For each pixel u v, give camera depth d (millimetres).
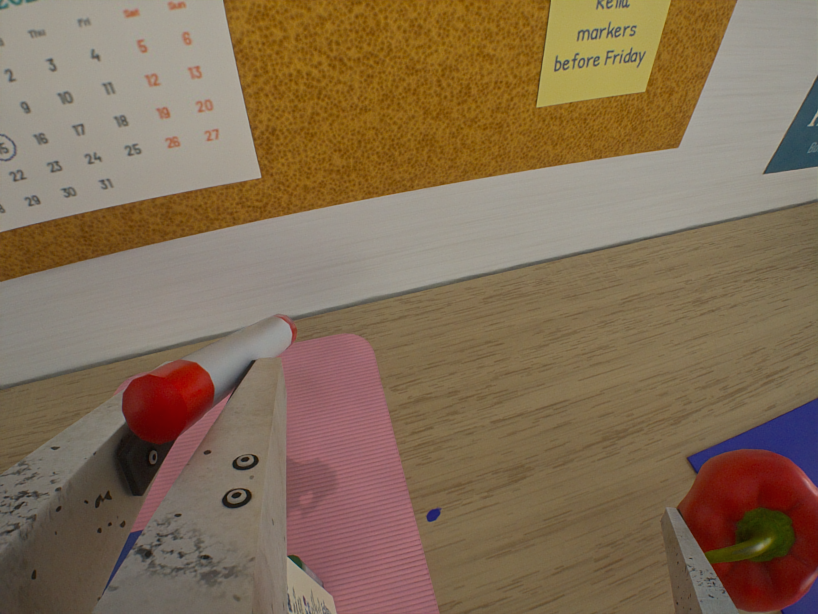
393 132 315
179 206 306
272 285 398
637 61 323
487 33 279
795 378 379
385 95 293
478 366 394
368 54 269
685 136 407
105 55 223
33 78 217
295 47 254
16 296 322
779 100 404
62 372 396
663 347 404
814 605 258
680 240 500
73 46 213
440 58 284
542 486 326
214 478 58
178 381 70
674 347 404
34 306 334
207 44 237
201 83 251
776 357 394
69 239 296
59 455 63
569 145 367
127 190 284
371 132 310
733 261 478
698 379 381
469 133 333
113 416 74
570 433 352
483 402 372
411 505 316
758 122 419
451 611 274
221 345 92
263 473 60
